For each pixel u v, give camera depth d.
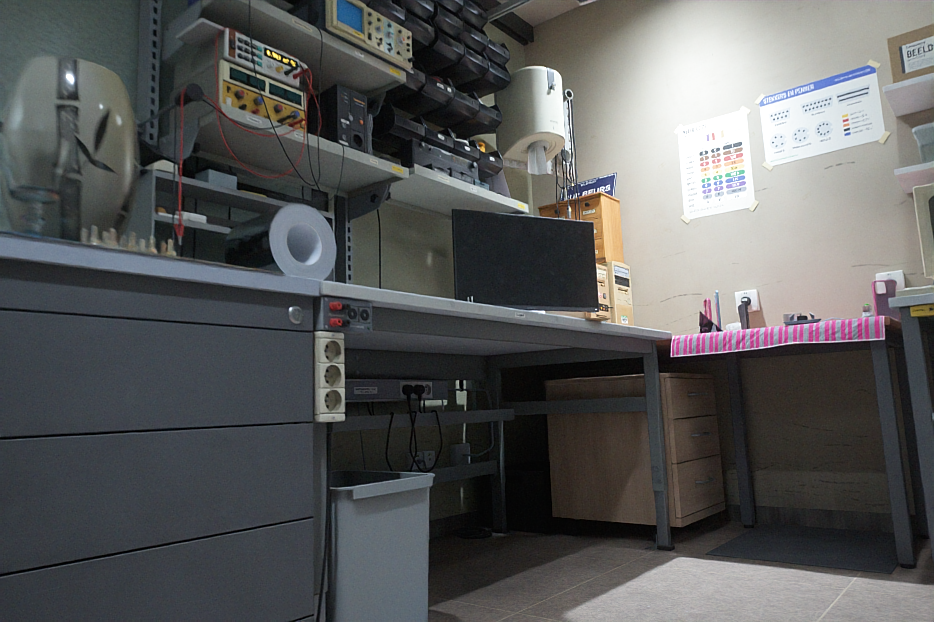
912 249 2.428
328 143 1.905
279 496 1.080
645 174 3.107
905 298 1.815
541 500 2.642
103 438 0.886
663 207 3.038
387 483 1.287
